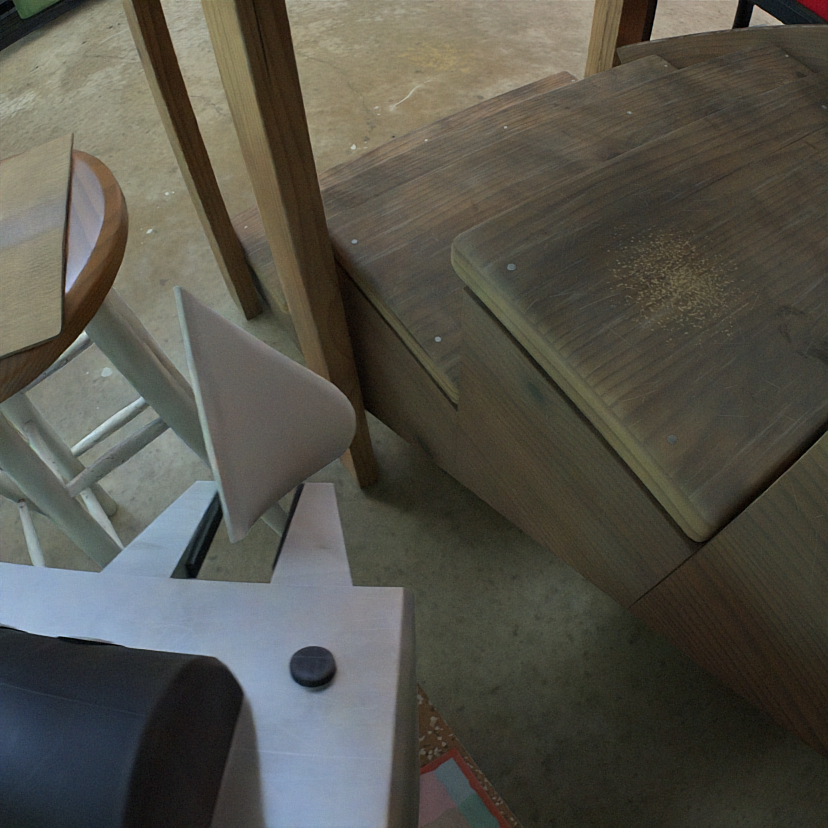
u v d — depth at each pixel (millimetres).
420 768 346
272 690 81
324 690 81
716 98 839
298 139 544
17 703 53
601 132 798
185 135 962
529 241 462
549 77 1462
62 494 725
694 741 982
